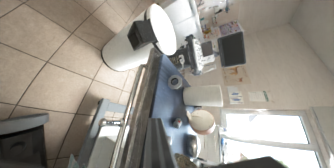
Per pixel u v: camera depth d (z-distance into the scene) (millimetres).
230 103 1703
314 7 1083
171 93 364
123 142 558
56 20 521
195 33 1933
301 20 1375
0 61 313
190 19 1657
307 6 1188
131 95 241
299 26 1450
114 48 640
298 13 1396
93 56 718
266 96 1451
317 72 1154
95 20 754
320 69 1141
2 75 317
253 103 1519
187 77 2602
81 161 487
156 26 446
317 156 902
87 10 698
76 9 627
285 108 1247
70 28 591
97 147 566
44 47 468
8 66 337
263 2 1471
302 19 1349
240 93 1651
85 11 684
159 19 479
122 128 204
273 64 1574
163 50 519
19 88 368
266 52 1726
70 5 592
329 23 946
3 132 240
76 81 601
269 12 1595
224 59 1351
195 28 1820
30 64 412
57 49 524
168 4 1532
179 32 1963
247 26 1965
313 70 1193
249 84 1678
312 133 1007
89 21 709
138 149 221
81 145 571
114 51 652
